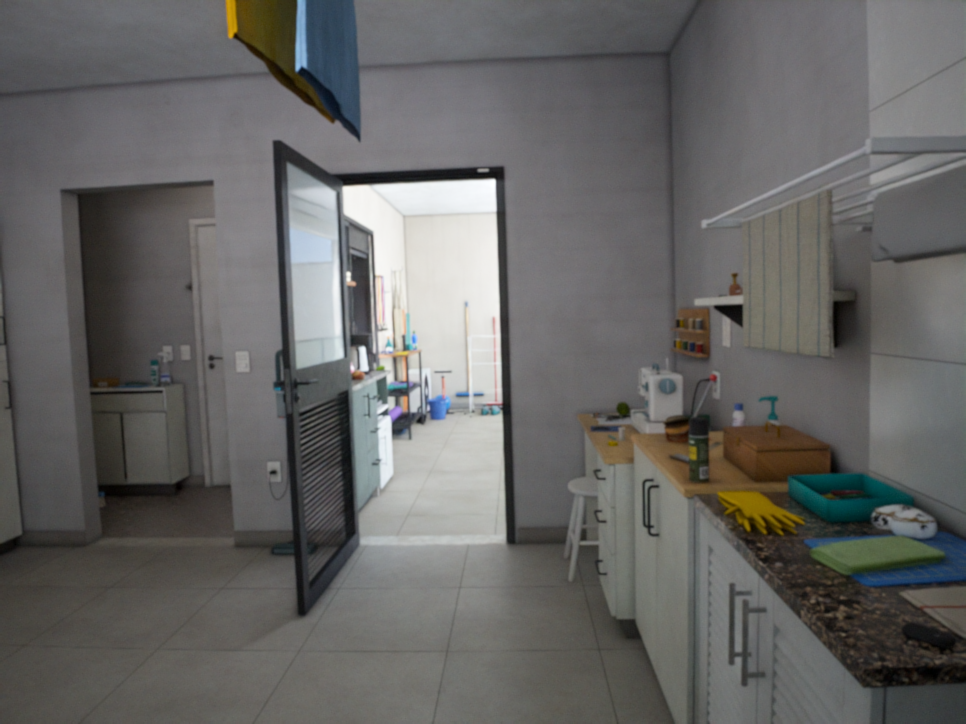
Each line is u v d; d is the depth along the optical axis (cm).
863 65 156.1
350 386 364.4
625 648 249.2
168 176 364.5
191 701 220.6
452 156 356.8
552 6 290.9
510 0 284.0
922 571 107.1
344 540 345.9
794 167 198.7
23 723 207.1
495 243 889.1
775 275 131.3
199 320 507.9
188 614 288.8
